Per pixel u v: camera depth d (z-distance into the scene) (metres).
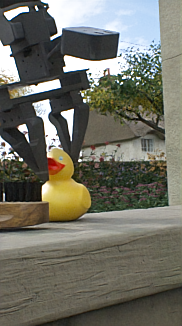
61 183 0.496
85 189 0.510
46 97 0.471
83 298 0.323
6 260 0.286
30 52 0.460
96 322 0.363
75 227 0.421
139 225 0.413
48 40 0.451
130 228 0.387
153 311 0.405
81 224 0.452
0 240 0.337
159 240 0.377
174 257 0.387
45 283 0.303
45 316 0.302
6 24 0.436
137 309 0.392
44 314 0.301
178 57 1.575
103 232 0.363
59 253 0.312
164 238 0.381
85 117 0.509
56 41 0.444
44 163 0.466
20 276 0.292
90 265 0.329
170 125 1.609
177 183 1.584
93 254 0.331
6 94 0.423
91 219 0.517
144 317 0.397
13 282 0.288
